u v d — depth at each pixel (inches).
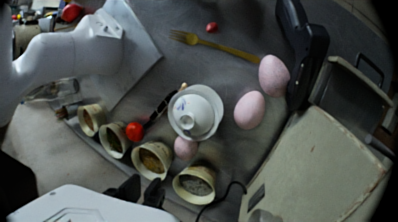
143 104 16.04
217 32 11.03
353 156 2.87
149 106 15.80
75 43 9.54
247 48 10.57
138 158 16.53
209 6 10.50
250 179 13.92
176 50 12.79
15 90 5.77
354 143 3.02
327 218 2.72
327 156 4.39
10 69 5.13
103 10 13.42
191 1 10.85
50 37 7.47
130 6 12.99
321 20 7.33
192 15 11.26
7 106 5.39
